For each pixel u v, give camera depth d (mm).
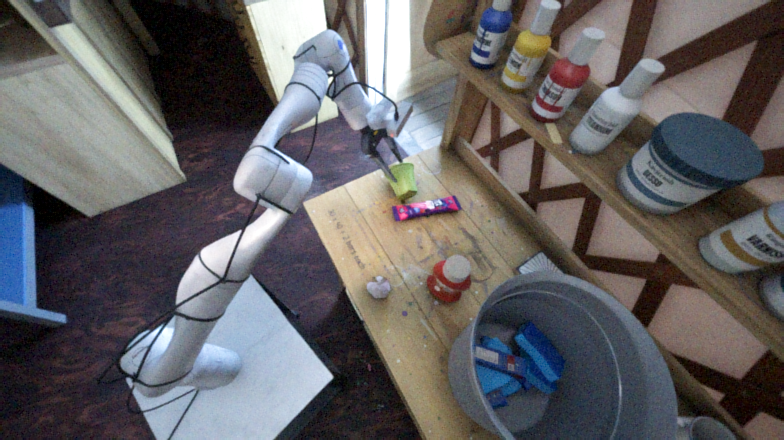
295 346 843
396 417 1384
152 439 1332
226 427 748
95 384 1435
